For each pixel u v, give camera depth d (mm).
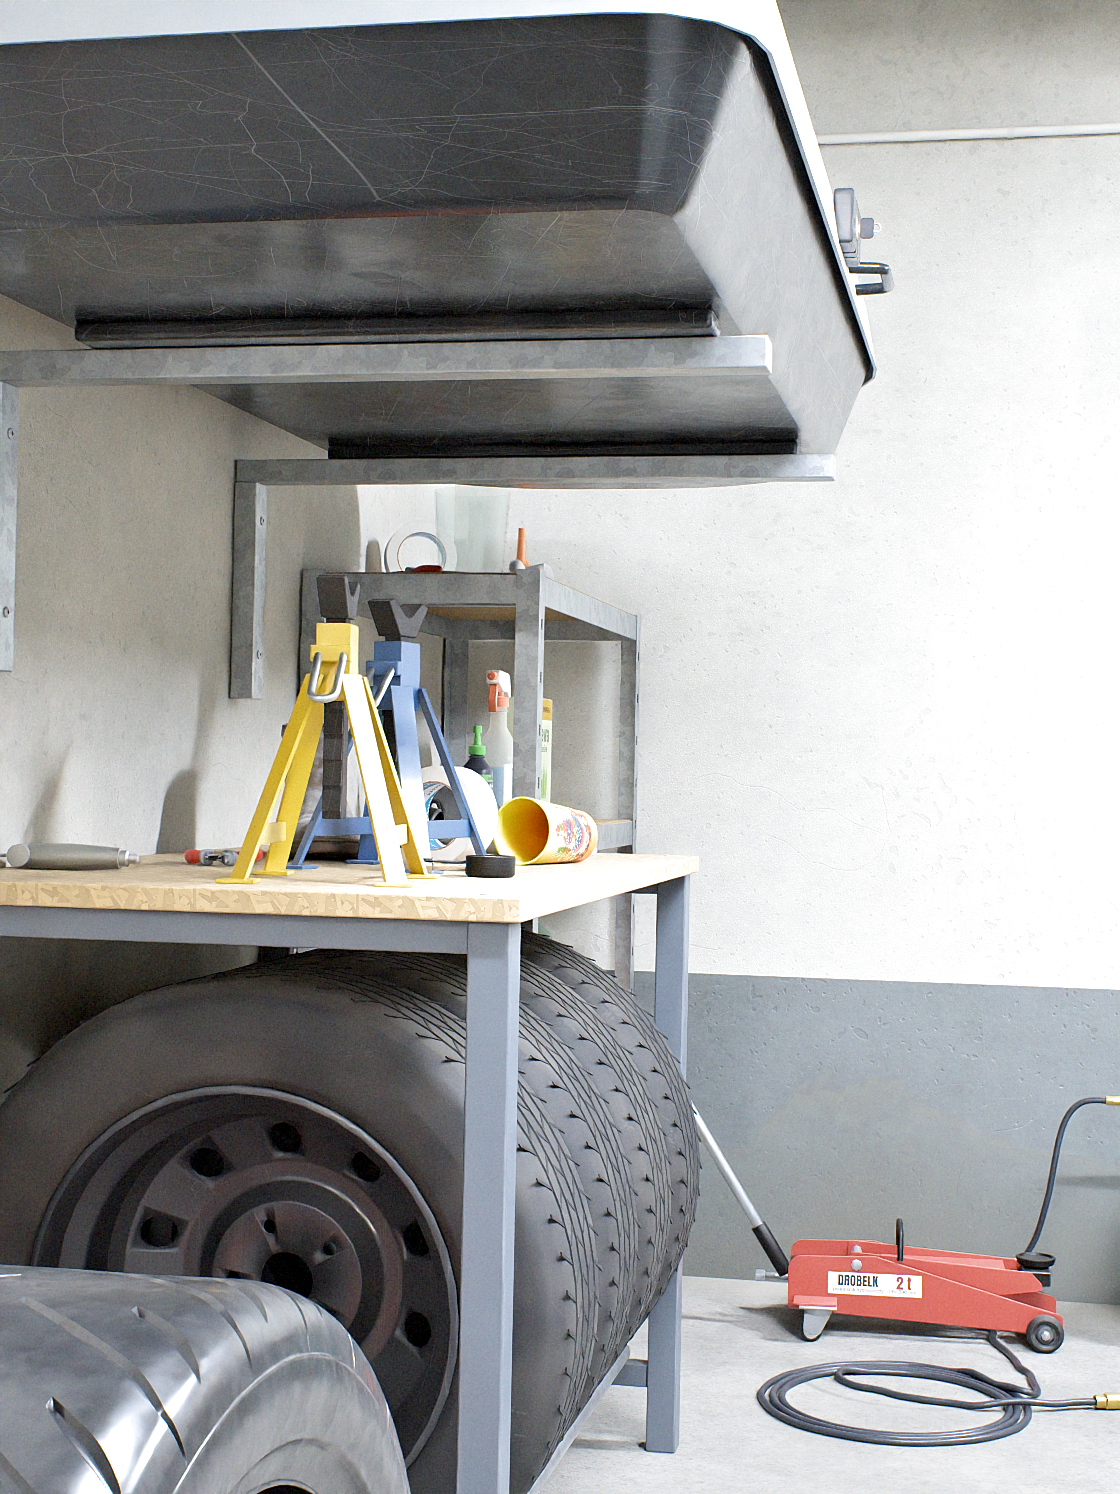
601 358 2053
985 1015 3853
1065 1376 3338
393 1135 2022
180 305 2030
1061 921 3830
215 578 2859
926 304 3894
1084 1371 3368
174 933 1976
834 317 2522
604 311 2013
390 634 2390
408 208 1679
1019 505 3855
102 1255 2184
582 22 1600
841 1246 3662
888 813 3893
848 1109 3899
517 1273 1996
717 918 3952
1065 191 3848
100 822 2512
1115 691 3817
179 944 2758
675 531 3979
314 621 3184
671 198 1650
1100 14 3840
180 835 2755
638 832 3984
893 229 3908
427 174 1661
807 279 2261
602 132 1624
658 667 3981
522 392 2459
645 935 3979
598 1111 2351
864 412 3913
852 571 3913
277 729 3110
